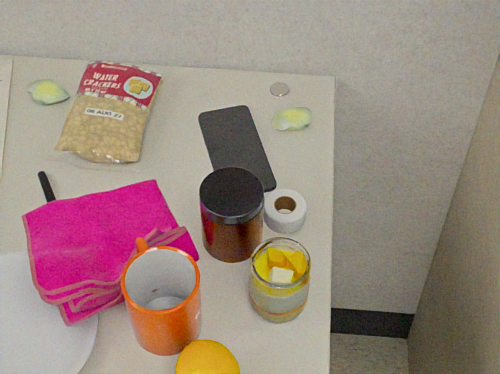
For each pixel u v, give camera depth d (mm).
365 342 1688
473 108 1165
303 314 874
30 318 859
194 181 994
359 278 1537
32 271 864
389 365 1654
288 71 1139
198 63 1141
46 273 866
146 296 862
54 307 867
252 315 872
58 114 1066
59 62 1133
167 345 816
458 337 1205
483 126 1138
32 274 862
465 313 1170
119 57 1144
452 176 1285
